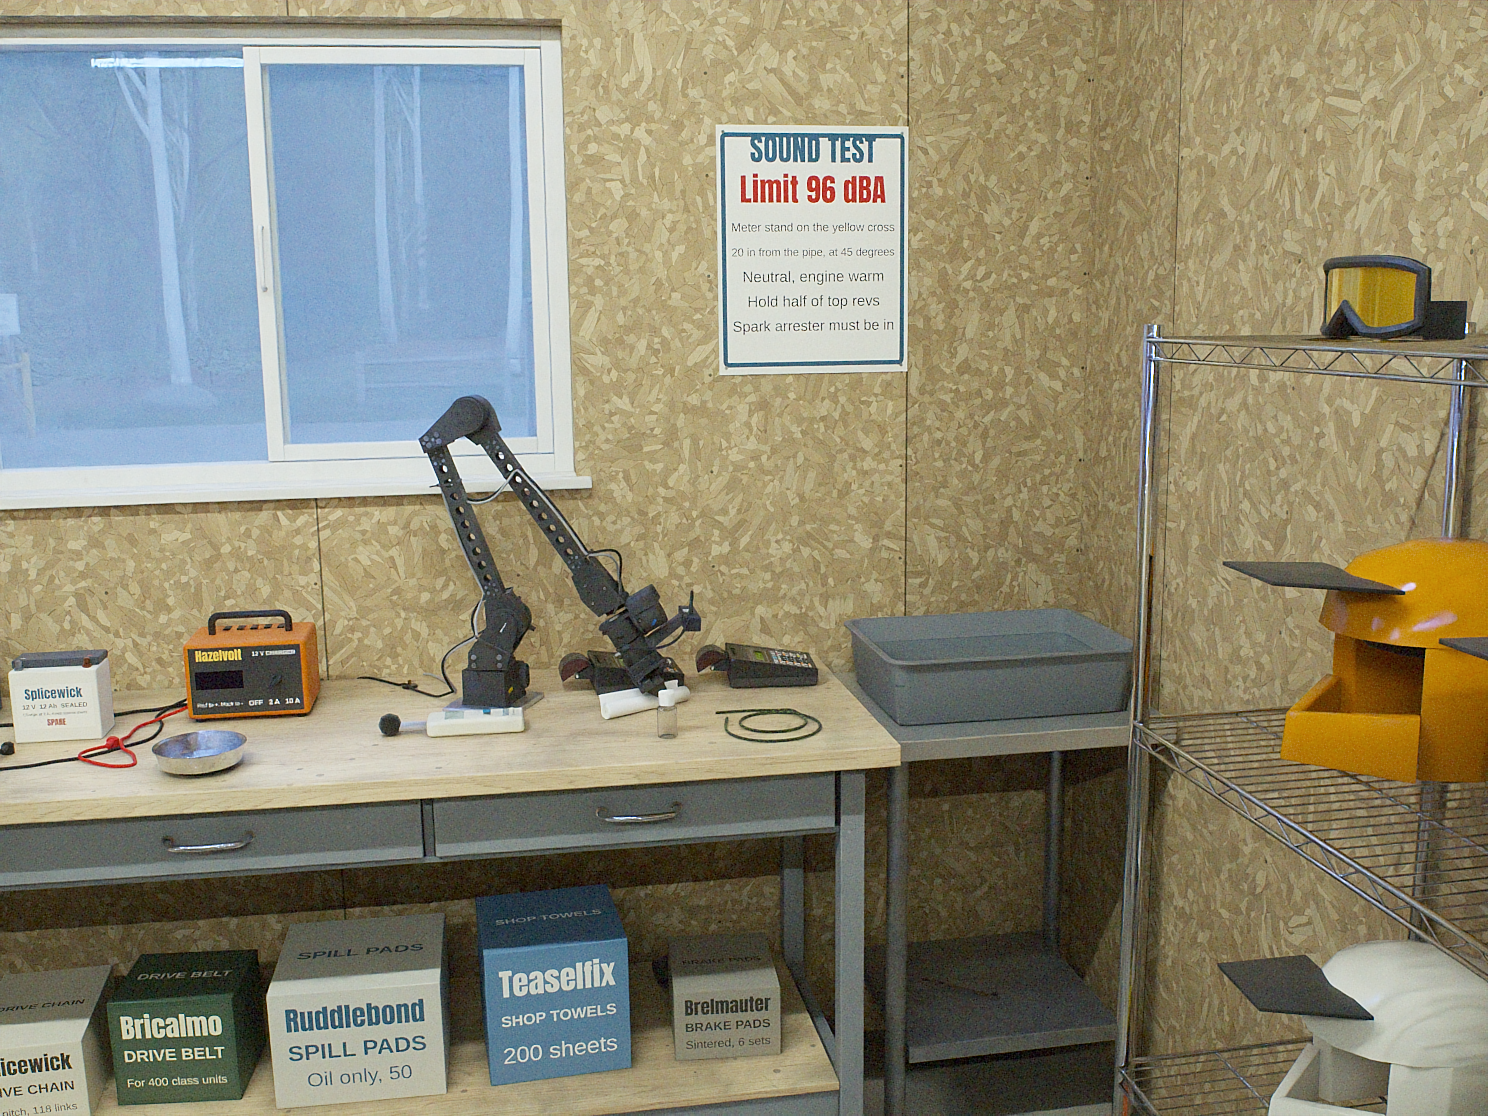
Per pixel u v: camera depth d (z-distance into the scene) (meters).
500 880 2.984
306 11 2.626
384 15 2.651
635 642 2.587
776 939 3.116
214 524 2.758
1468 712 1.494
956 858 3.157
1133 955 1.832
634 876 3.034
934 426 2.975
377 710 2.622
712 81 2.776
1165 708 2.704
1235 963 1.703
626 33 2.732
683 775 2.317
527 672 2.658
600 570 2.575
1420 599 1.500
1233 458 2.410
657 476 2.893
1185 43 2.503
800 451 2.935
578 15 2.711
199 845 2.214
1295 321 2.200
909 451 2.975
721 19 2.758
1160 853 2.749
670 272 2.826
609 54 2.734
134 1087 2.461
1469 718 1.495
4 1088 2.363
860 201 2.863
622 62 2.740
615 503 2.888
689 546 2.929
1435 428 1.875
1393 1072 1.587
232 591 2.786
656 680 2.569
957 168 2.889
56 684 2.427
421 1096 2.497
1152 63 2.633
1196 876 2.604
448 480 2.590
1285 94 2.194
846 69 2.816
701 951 2.752
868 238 2.879
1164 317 2.638
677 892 3.057
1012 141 2.899
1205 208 2.464
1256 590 2.354
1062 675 2.638
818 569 2.986
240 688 2.546
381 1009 2.456
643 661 2.579
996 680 2.617
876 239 2.882
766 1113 2.526
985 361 2.970
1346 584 1.504
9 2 2.535
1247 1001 2.431
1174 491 2.631
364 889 2.937
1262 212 2.280
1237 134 2.344
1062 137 2.915
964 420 2.984
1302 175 2.159
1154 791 2.765
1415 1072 1.582
